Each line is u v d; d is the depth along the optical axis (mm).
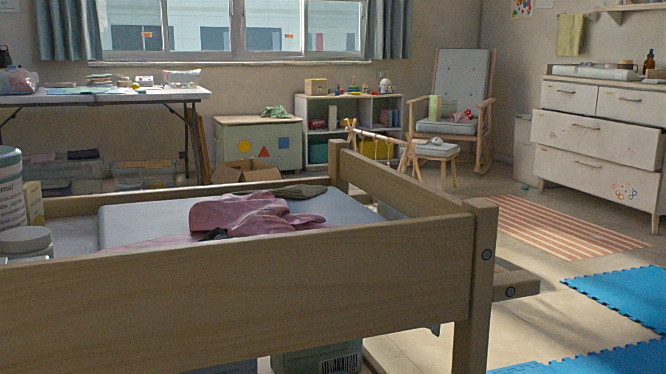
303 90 5395
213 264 696
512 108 5539
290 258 730
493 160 5803
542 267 3132
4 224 883
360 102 5521
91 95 3969
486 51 5252
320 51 5452
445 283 823
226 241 702
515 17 5398
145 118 4963
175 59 5008
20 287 626
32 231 865
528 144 4799
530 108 5311
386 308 797
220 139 4918
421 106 5865
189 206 1114
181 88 4505
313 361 1146
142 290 673
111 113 4860
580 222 3882
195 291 696
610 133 3787
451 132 4959
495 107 5773
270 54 5323
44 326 644
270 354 750
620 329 2482
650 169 3537
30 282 628
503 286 857
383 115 5494
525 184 4877
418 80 5788
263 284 725
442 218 799
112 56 4867
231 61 5176
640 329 2484
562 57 4905
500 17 5598
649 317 2568
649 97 3569
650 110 3570
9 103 3809
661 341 2369
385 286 789
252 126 4882
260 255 715
